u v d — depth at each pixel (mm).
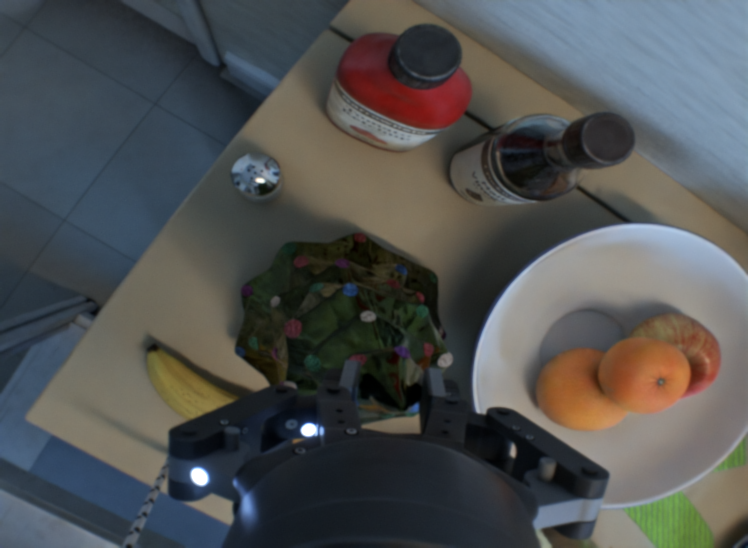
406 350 292
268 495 135
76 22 1157
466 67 521
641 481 498
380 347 301
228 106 1214
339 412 205
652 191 555
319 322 340
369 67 352
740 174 473
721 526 602
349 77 366
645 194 554
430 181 526
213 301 511
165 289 505
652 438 527
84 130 1180
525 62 509
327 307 346
